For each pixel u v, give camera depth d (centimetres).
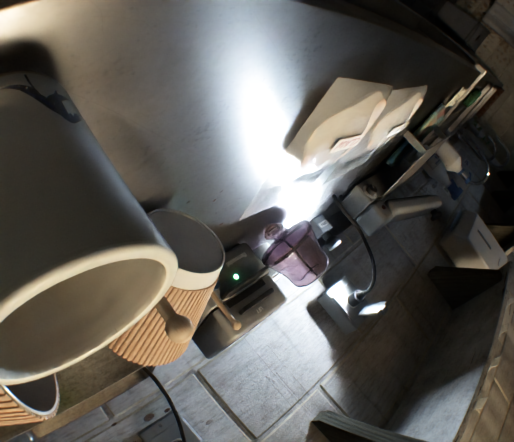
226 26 14.6
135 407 52.0
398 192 129.0
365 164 70.0
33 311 9.7
